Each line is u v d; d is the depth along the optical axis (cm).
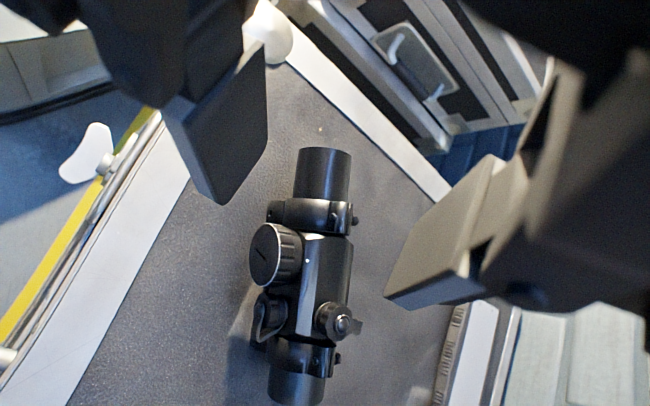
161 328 16.4
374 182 26.0
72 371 13.8
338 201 17.9
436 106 55.7
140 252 15.9
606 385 37.3
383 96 55.2
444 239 5.7
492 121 53.3
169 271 16.8
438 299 6.1
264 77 6.9
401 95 53.6
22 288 53.0
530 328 46.1
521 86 44.6
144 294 16.0
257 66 6.3
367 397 24.8
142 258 15.9
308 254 16.5
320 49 51.1
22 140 53.8
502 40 39.6
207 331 17.8
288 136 21.5
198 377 17.3
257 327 16.0
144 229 16.0
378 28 46.1
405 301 7.2
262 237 16.9
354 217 17.4
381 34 46.2
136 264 15.7
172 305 16.8
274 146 20.9
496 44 40.5
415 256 7.0
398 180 27.7
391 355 26.6
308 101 22.6
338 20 46.2
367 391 24.8
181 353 16.9
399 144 27.8
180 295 17.1
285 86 21.5
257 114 7.6
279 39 20.8
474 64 44.8
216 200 8.0
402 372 27.3
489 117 52.9
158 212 16.5
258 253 16.9
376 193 26.1
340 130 24.2
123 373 15.1
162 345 16.3
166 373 16.3
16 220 52.9
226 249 18.7
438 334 30.6
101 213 19.1
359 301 24.6
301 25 47.7
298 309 16.1
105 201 19.1
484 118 53.6
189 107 5.3
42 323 13.4
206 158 6.3
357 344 24.4
